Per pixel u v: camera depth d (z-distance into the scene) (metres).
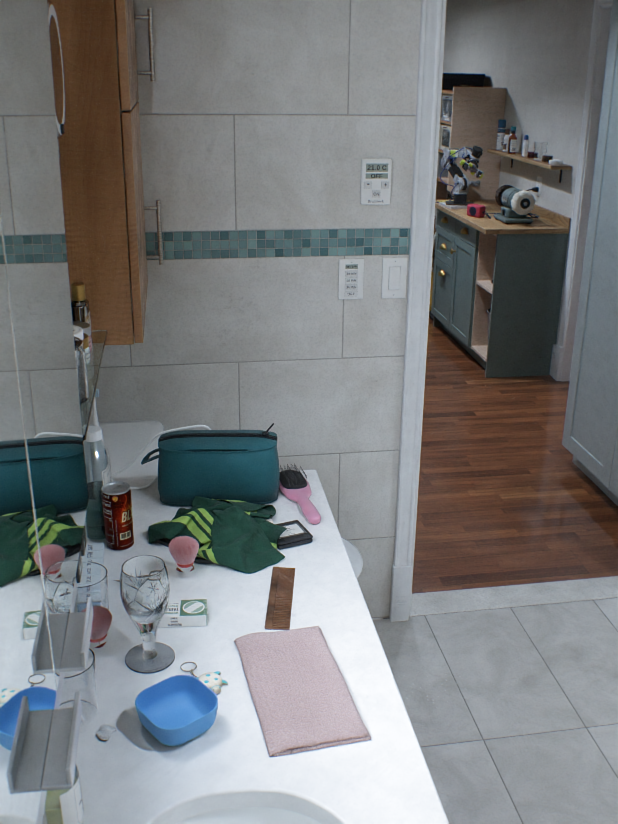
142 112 2.247
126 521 1.638
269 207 2.386
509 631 2.874
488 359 5.185
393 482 2.755
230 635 1.413
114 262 1.788
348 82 2.301
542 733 2.427
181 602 1.459
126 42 1.644
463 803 2.190
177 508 1.815
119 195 1.742
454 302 5.707
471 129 5.832
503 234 4.921
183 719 1.221
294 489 1.864
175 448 1.783
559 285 5.086
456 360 5.526
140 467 2.127
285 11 2.212
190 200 2.346
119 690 1.283
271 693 1.268
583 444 3.878
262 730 1.205
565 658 2.742
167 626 1.428
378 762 1.156
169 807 1.080
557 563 3.275
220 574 1.583
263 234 2.410
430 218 2.457
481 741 2.397
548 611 2.982
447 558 3.302
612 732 2.431
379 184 2.392
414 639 2.830
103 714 1.234
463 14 6.517
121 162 1.720
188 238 2.382
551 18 5.035
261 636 1.390
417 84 2.326
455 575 3.192
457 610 2.981
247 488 1.810
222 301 2.460
